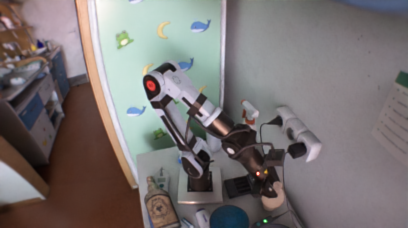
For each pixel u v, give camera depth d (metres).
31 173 1.320
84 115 2.548
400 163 0.279
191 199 0.676
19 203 1.362
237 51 0.952
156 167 0.801
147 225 0.599
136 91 0.865
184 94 0.494
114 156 1.986
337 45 0.396
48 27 2.471
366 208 0.360
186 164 0.613
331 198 0.491
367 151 0.359
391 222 0.304
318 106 0.513
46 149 1.773
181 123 0.596
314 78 0.507
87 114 2.566
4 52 1.988
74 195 1.542
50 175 1.677
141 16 0.696
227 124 0.503
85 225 1.320
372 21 0.283
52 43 2.646
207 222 0.581
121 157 1.439
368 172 0.357
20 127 1.436
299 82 0.574
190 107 0.503
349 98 0.398
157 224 0.564
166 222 0.568
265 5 0.636
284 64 0.627
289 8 0.523
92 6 0.570
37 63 1.789
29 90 1.704
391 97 0.282
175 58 0.863
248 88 0.921
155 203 0.600
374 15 0.276
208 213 0.613
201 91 1.019
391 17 0.253
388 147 0.301
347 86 0.397
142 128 0.983
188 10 0.764
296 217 0.612
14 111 1.344
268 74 0.735
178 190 0.705
